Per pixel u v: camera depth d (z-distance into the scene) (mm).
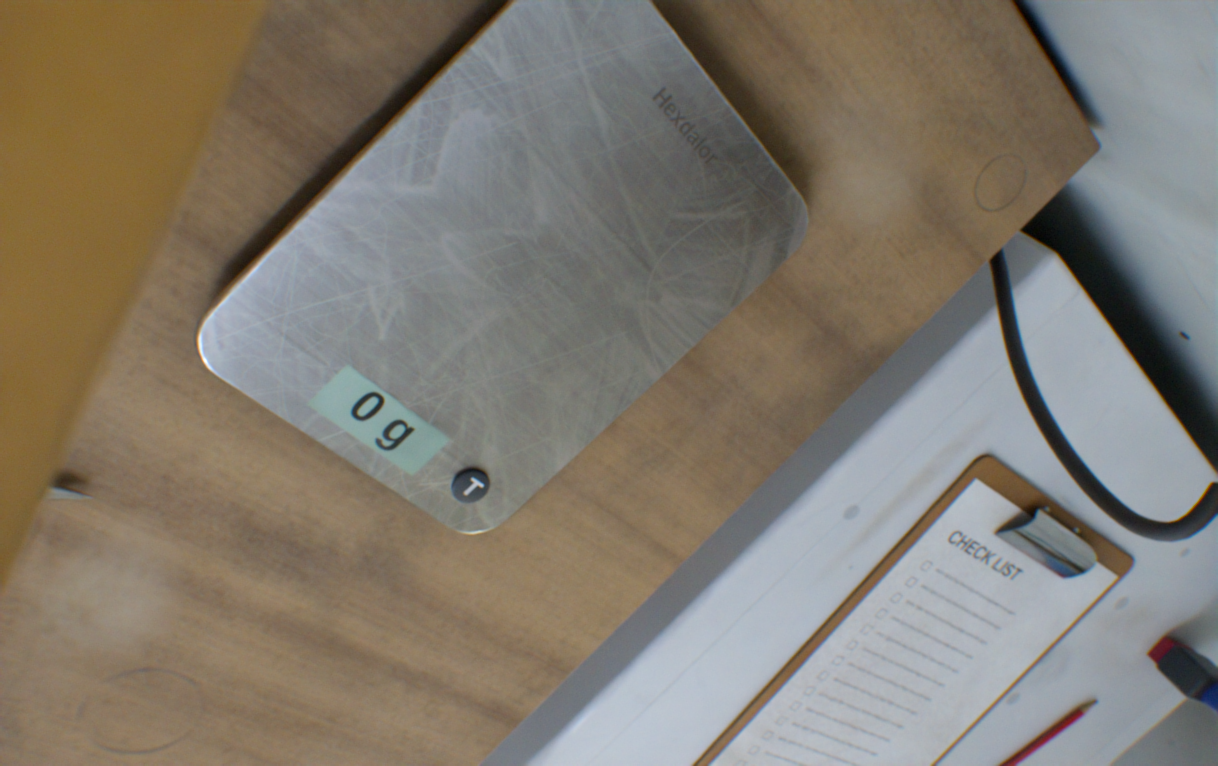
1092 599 806
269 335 402
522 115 391
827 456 653
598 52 389
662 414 510
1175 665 860
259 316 396
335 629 510
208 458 440
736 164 433
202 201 385
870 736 799
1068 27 460
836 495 656
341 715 540
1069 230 726
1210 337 673
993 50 468
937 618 750
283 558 478
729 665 705
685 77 405
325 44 372
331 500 471
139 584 459
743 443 538
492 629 545
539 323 439
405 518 490
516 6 370
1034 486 718
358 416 432
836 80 449
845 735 787
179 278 397
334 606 502
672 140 417
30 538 431
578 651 575
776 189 445
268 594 485
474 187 399
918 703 798
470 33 387
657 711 704
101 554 446
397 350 423
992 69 473
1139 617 851
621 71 395
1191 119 439
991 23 461
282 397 417
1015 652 807
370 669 530
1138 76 445
